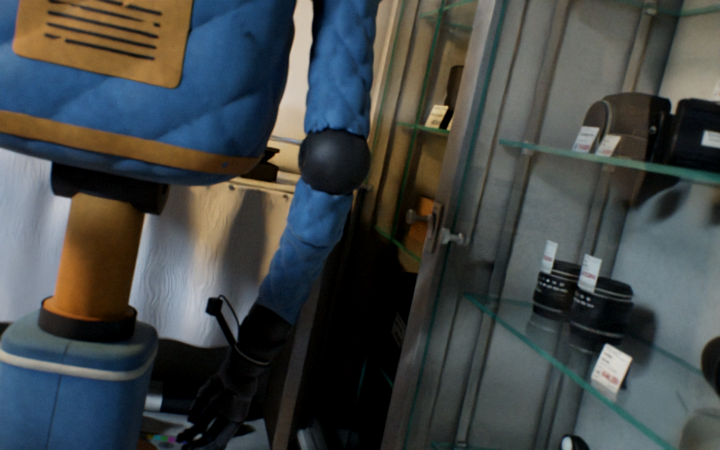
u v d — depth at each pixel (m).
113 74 0.952
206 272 1.482
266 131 1.106
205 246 1.477
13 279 1.417
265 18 0.976
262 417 1.926
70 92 0.956
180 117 0.967
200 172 1.005
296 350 1.572
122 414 1.107
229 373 1.215
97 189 1.090
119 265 1.122
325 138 1.008
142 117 0.963
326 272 2.009
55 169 1.086
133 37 0.945
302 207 1.043
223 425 1.270
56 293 1.130
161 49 0.952
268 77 1.016
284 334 1.195
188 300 1.492
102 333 1.113
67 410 1.083
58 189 1.104
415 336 1.343
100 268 1.109
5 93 0.959
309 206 1.040
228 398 1.248
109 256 1.110
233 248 1.483
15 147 1.002
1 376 1.084
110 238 1.106
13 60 0.945
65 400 1.081
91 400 1.084
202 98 0.969
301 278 1.107
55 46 0.944
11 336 1.083
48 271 1.445
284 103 1.887
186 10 0.944
